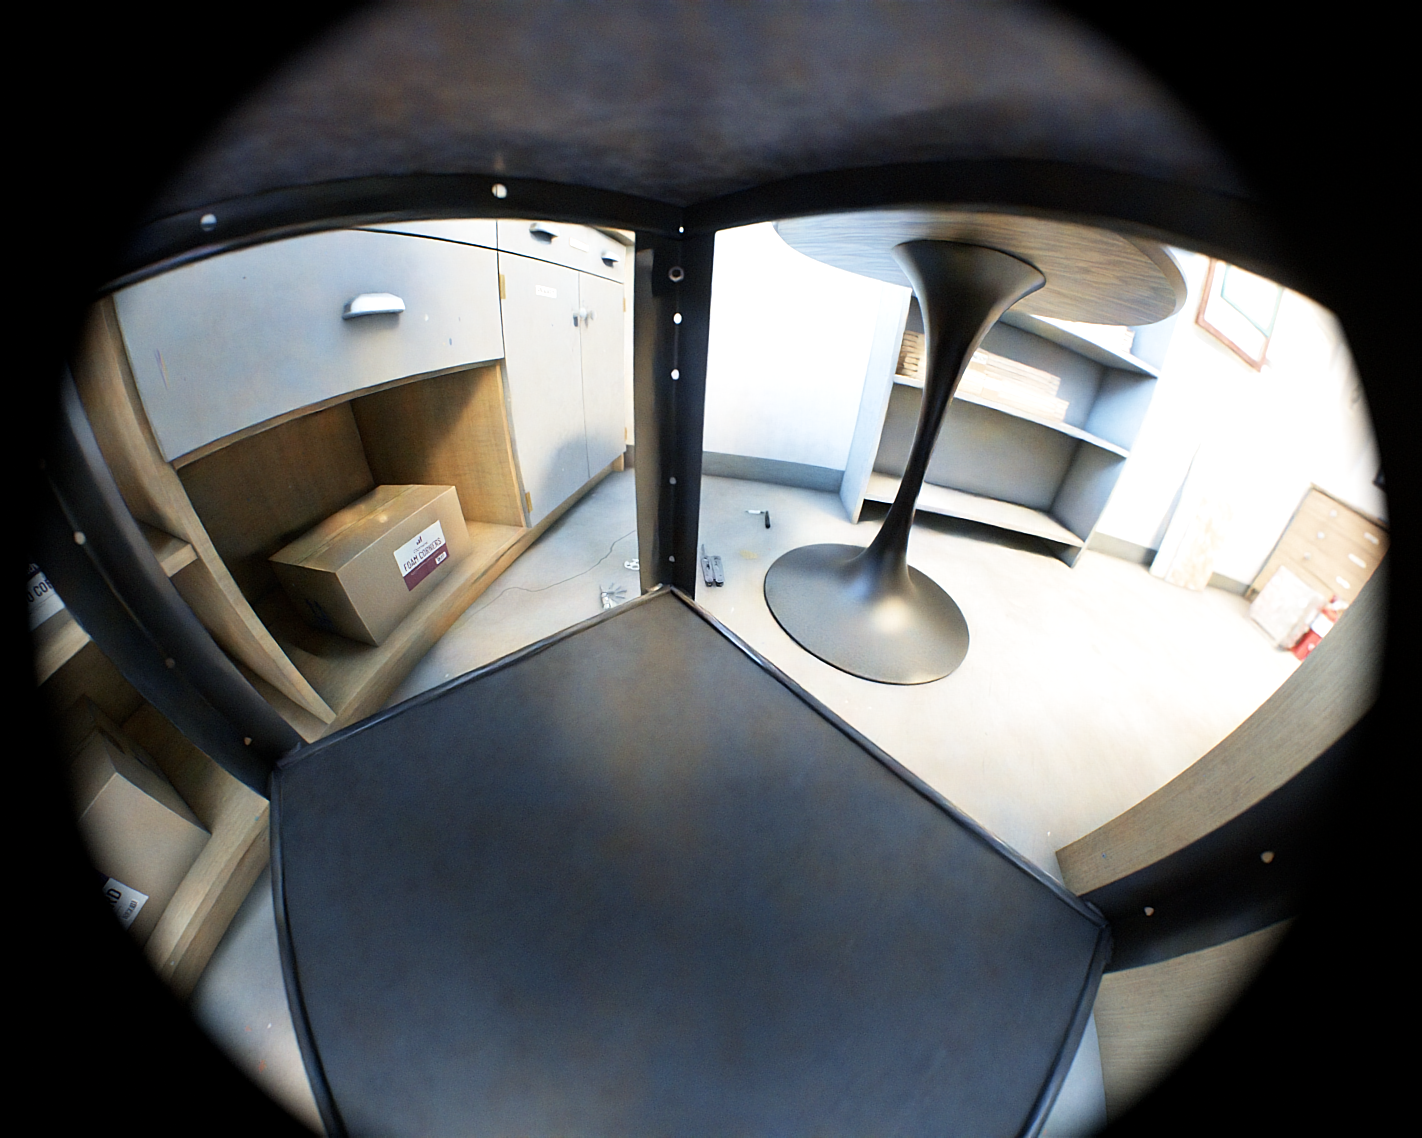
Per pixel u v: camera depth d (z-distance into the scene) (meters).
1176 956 0.079
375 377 0.363
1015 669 0.681
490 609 0.745
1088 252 0.220
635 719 0.355
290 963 0.106
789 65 0.076
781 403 1.266
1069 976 0.135
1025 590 0.950
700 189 0.224
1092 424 0.978
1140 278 0.206
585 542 0.993
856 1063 0.123
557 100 0.097
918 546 1.113
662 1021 0.151
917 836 0.261
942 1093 0.094
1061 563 1.131
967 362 0.500
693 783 0.305
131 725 0.218
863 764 0.323
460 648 0.645
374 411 0.710
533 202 0.196
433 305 0.414
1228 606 0.998
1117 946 0.133
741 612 0.798
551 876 0.226
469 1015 0.131
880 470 1.329
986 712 0.590
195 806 0.202
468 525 0.847
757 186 0.209
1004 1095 0.080
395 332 0.369
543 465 0.857
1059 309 0.447
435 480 0.808
